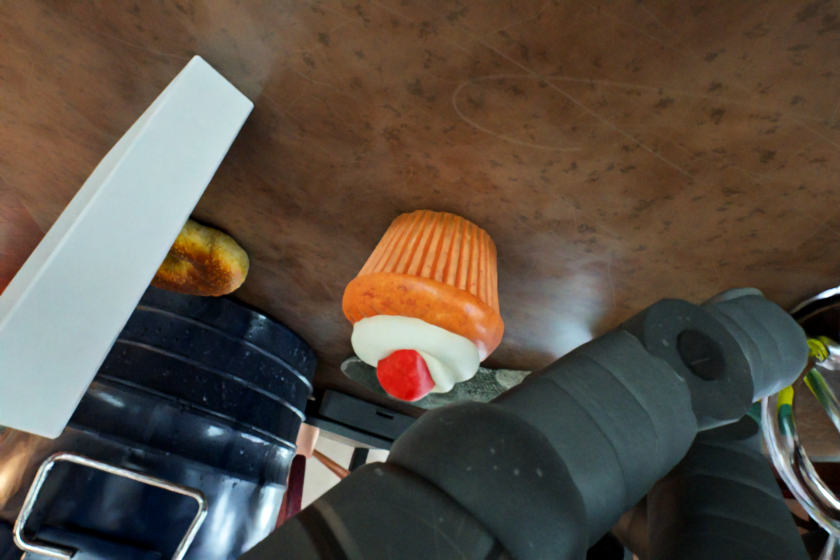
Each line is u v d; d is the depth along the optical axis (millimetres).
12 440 338
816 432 299
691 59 116
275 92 168
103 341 129
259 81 165
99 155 247
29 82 206
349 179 202
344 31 137
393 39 135
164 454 325
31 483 305
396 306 179
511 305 264
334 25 136
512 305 263
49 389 119
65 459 289
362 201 214
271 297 373
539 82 134
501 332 192
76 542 282
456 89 144
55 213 345
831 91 113
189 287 319
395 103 156
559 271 218
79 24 166
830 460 364
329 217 235
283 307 387
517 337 302
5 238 2757
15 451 327
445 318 174
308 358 468
